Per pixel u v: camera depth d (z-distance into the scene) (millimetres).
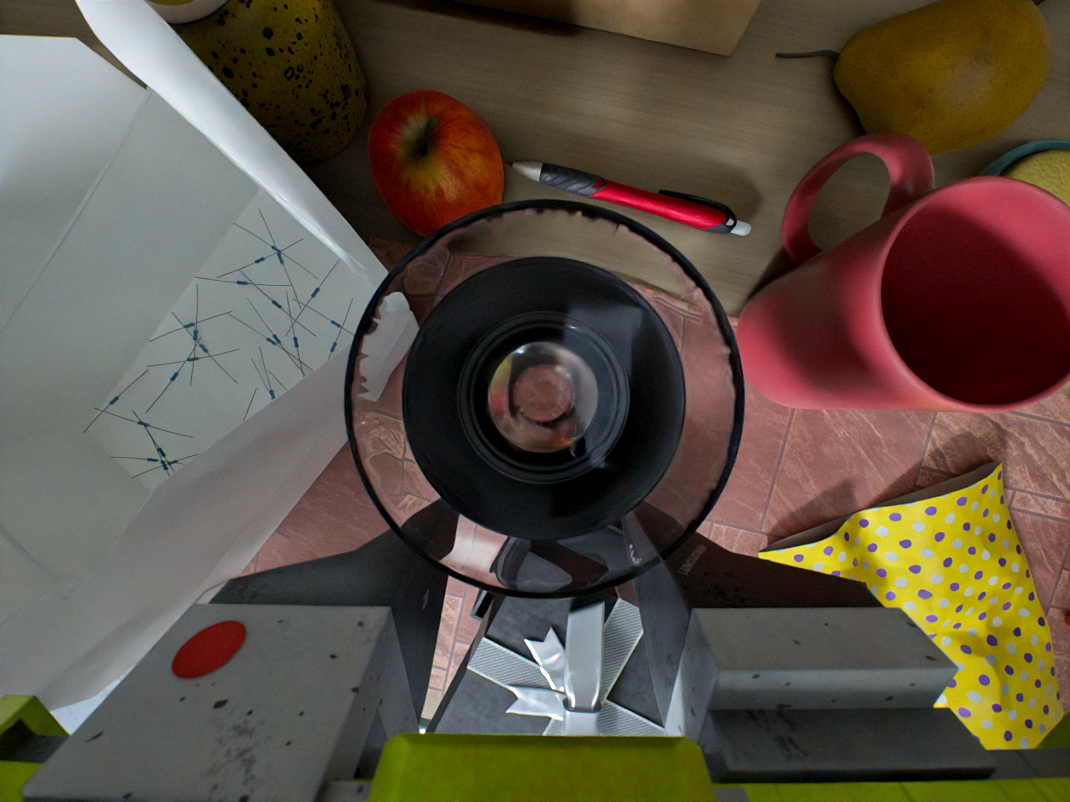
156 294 226
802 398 194
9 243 166
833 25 215
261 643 63
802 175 221
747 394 228
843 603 71
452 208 183
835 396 171
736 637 63
